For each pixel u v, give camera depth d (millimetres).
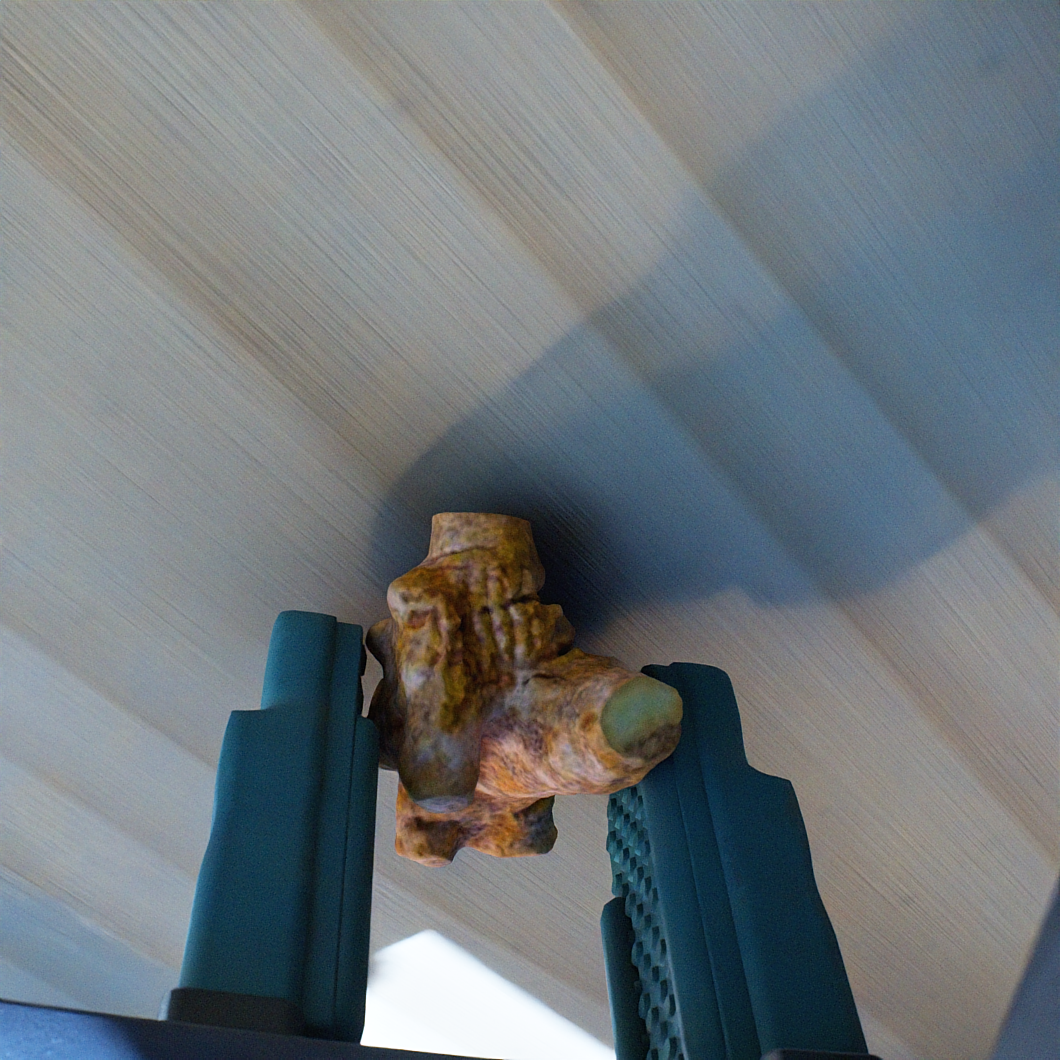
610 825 215
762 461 206
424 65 169
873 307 193
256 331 188
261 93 170
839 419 203
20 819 238
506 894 257
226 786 167
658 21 168
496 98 173
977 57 173
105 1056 120
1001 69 174
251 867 156
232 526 206
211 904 151
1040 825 258
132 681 222
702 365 196
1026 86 176
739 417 202
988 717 240
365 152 175
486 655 190
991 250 189
